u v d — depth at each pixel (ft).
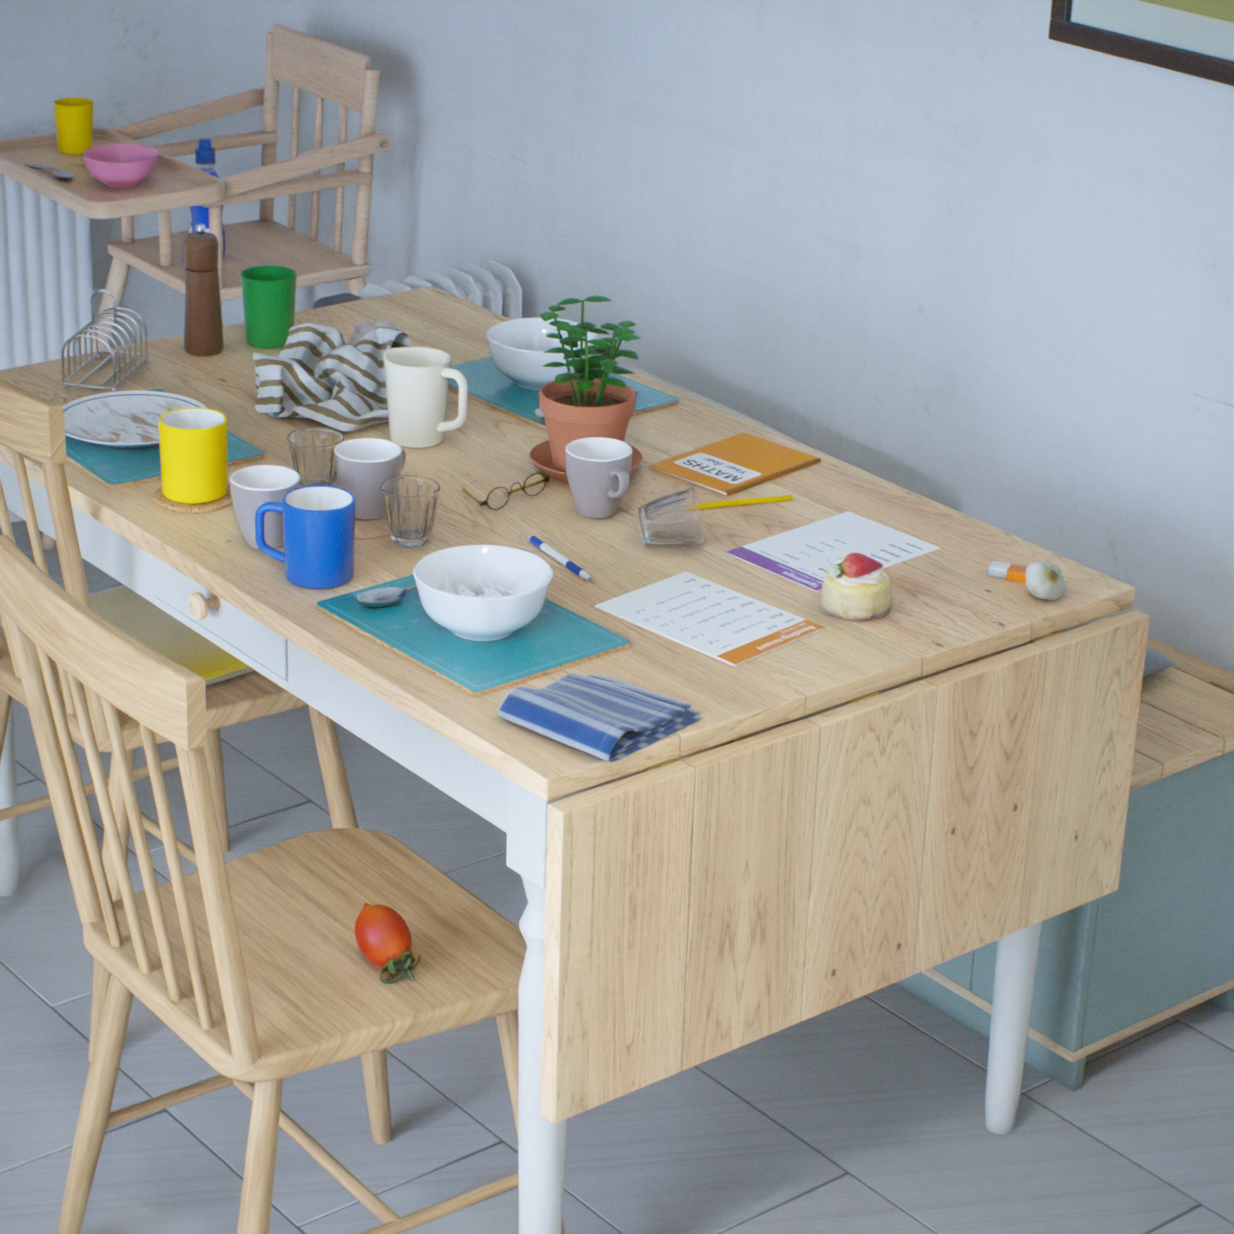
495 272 15.771
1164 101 11.942
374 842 10.700
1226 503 12.179
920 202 13.241
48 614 9.116
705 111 14.314
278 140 17.606
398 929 9.758
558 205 15.471
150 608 12.297
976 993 12.175
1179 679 12.197
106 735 11.480
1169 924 11.908
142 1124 11.530
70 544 11.020
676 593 10.450
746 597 10.435
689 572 10.664
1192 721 11.813
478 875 13.533
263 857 10.566
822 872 9.934
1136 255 12.262
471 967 9.880
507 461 11.698
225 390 12.410
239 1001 9.158
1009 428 13.117
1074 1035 11.749
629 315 15.194
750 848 9.651
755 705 9.607
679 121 14.494
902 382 13.619
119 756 9.119
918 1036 12.327
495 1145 11.478
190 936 9.259
